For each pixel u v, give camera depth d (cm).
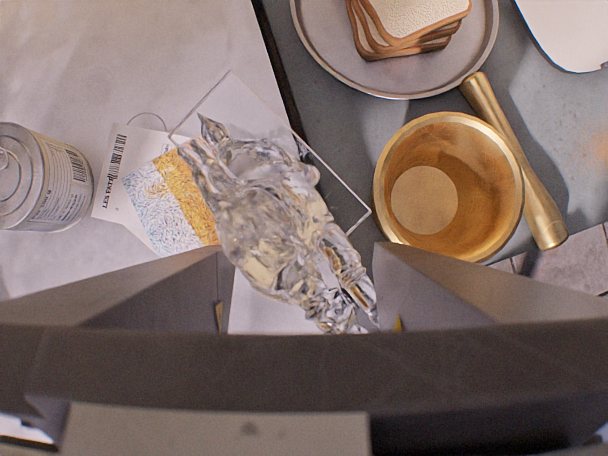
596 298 5.2
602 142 42.4
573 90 42.7
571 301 5.1
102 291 6.3
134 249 37.1
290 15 43.5
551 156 42.5
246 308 36.7
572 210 42.3
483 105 40.5
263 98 37.3
